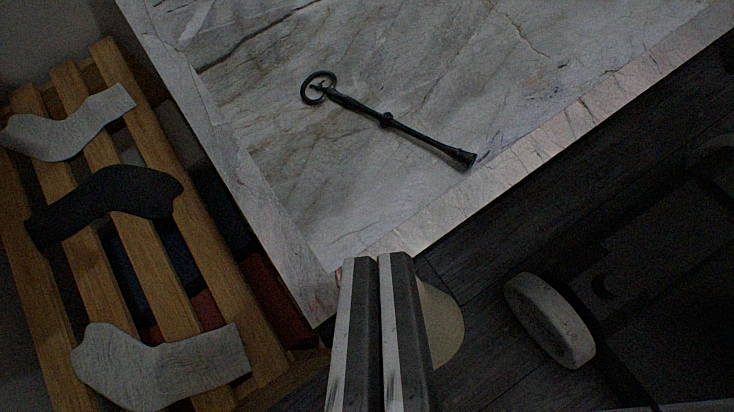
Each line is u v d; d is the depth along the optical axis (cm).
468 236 96.6
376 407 6.4
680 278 70.4
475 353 87.6
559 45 28.0
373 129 27.5
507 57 28.1
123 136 89.1
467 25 29.5
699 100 101.2
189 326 55.4
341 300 9.1
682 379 66.9
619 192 95.8
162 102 93.0
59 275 98.0
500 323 89.1
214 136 29.0
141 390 52.8
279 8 32.4
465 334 89.2
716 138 83.6
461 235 96.9
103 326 56.5
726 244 71.4
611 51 27.3
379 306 9.6
